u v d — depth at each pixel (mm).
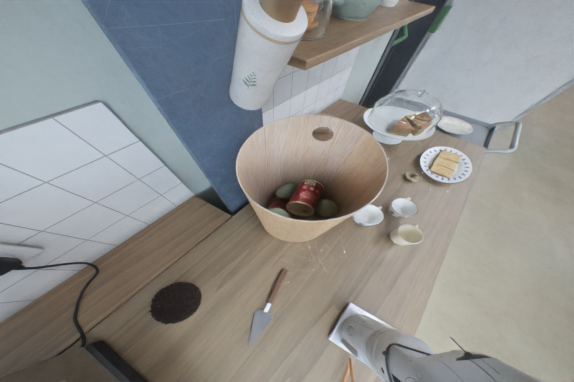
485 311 1282
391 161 822
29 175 300
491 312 1281
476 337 1194
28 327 429
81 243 450
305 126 394
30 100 258
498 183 1980
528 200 1874
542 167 2174
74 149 321
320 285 521
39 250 376
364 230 625
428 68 1870
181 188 585
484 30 1508
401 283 538
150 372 401
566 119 2840
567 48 1387
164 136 441
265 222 431
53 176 324
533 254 1546
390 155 844
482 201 1827
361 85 1245
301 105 802
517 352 1164
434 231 640
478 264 1466
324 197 619
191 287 479
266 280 519
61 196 353
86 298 468
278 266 542
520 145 2387
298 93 724
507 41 1496
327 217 572
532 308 1313
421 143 907
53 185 332
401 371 235
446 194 737
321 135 891
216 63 262
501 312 1285
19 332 423
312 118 376
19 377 277
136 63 198
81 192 375
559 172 2144
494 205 1809
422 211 684
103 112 317
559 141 2496
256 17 154
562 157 2306
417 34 1587
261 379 407
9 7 205
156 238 563
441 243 617
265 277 523
